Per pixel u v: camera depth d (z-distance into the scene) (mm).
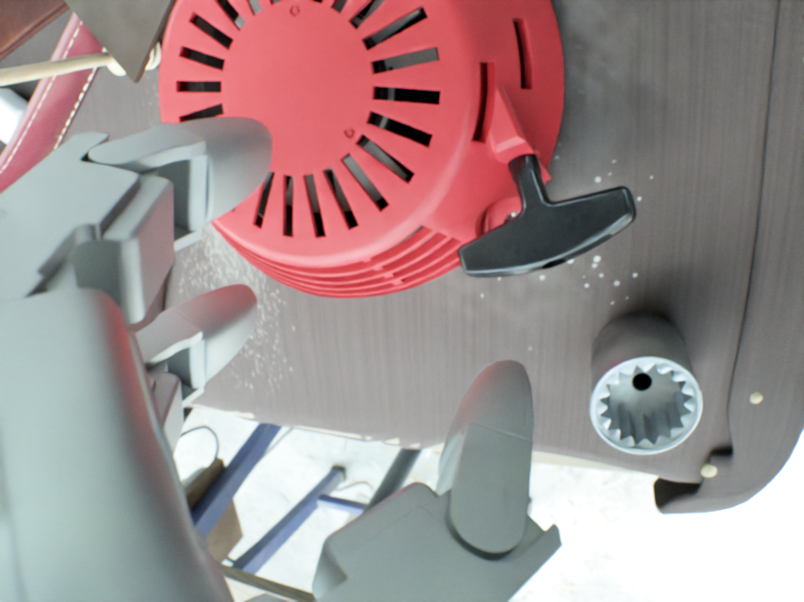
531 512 1296
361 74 185
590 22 196
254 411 326
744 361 213
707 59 186
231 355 164
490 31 174
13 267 66
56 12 271
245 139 126
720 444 233
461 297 255
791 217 188
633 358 189
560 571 1353
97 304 64
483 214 229
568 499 1261
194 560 51
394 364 279
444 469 111
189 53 260
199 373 153
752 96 184
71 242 76
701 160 199
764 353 208
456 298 256
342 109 192
